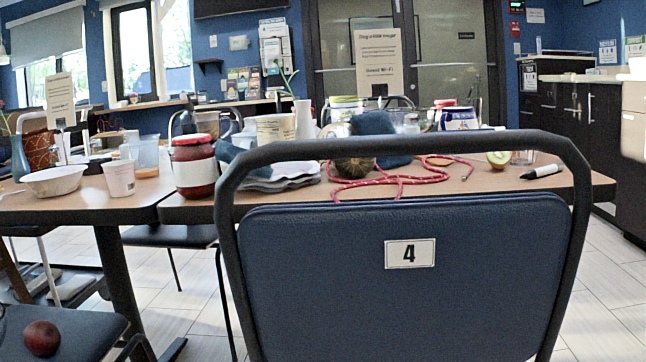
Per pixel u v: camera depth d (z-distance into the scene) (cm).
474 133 32.2
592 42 304.4
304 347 42.0
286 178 67.7
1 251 109.0
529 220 34.2
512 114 377.1
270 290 39.3
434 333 39.8
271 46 307.7
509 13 355.8
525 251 35.4
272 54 309.0
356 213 36.0
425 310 38.7
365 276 37.7
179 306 176.6
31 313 81.4
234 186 35.5
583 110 243.4
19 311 81.9
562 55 312.9
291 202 59.9
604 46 285.0
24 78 424.2
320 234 36.4
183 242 132.6
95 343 72.1
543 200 34.0
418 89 388.2
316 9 378.3
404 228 35.5
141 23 401.6
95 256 239.0
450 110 97.0
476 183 62.4
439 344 40.4
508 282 36.8
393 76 86.9
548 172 63.2
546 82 298.7
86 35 392.7
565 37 354.4
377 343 40.9
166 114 405.1
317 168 71.2
